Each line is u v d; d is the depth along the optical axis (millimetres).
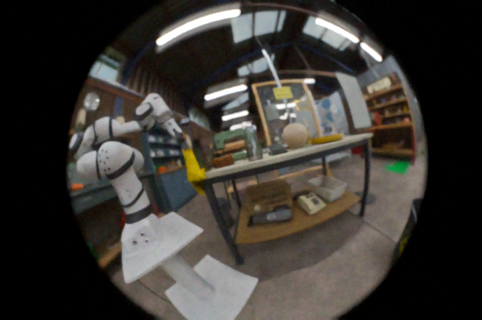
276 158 429
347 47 1524
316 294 167
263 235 597
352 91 550
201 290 238
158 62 1408
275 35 2243
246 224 760
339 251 358
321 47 2461
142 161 300
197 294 216
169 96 2290
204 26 1149
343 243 395
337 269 248
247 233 650
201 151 3468
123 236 125
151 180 1420
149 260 127
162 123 362
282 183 893
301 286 258
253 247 676
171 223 342
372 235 272
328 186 900
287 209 683
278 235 560
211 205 490
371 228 326
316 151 421
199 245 752
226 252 657
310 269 346
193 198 2200
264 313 143
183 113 3145
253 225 729
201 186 527
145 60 1012
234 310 171
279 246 623
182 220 366
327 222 665
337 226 567
